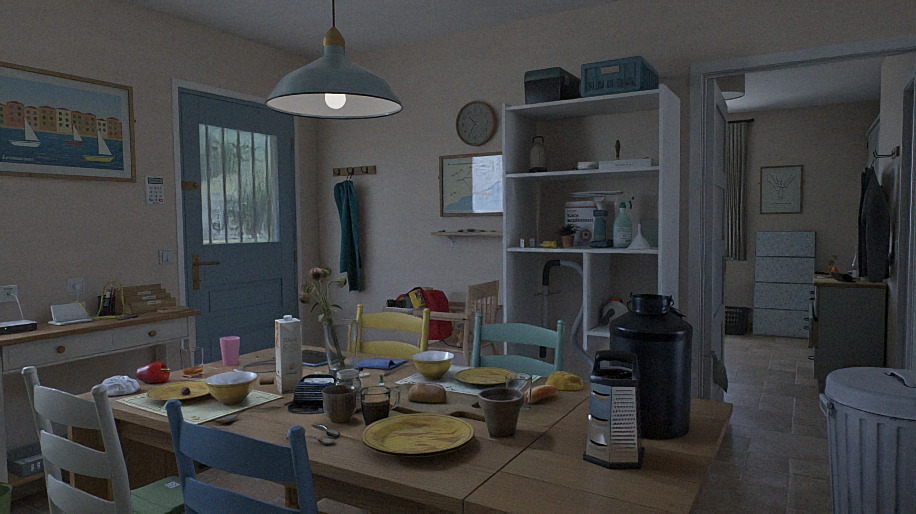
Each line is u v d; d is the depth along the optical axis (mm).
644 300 1464
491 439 1428
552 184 3533
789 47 2880
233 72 3804
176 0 3204
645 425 1428
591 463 1286
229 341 2176
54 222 2915
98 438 1903
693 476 1222
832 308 4224
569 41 3434
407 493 1186
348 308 4392
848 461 2074
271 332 4123
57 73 2896
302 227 4350
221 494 1154
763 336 6442
